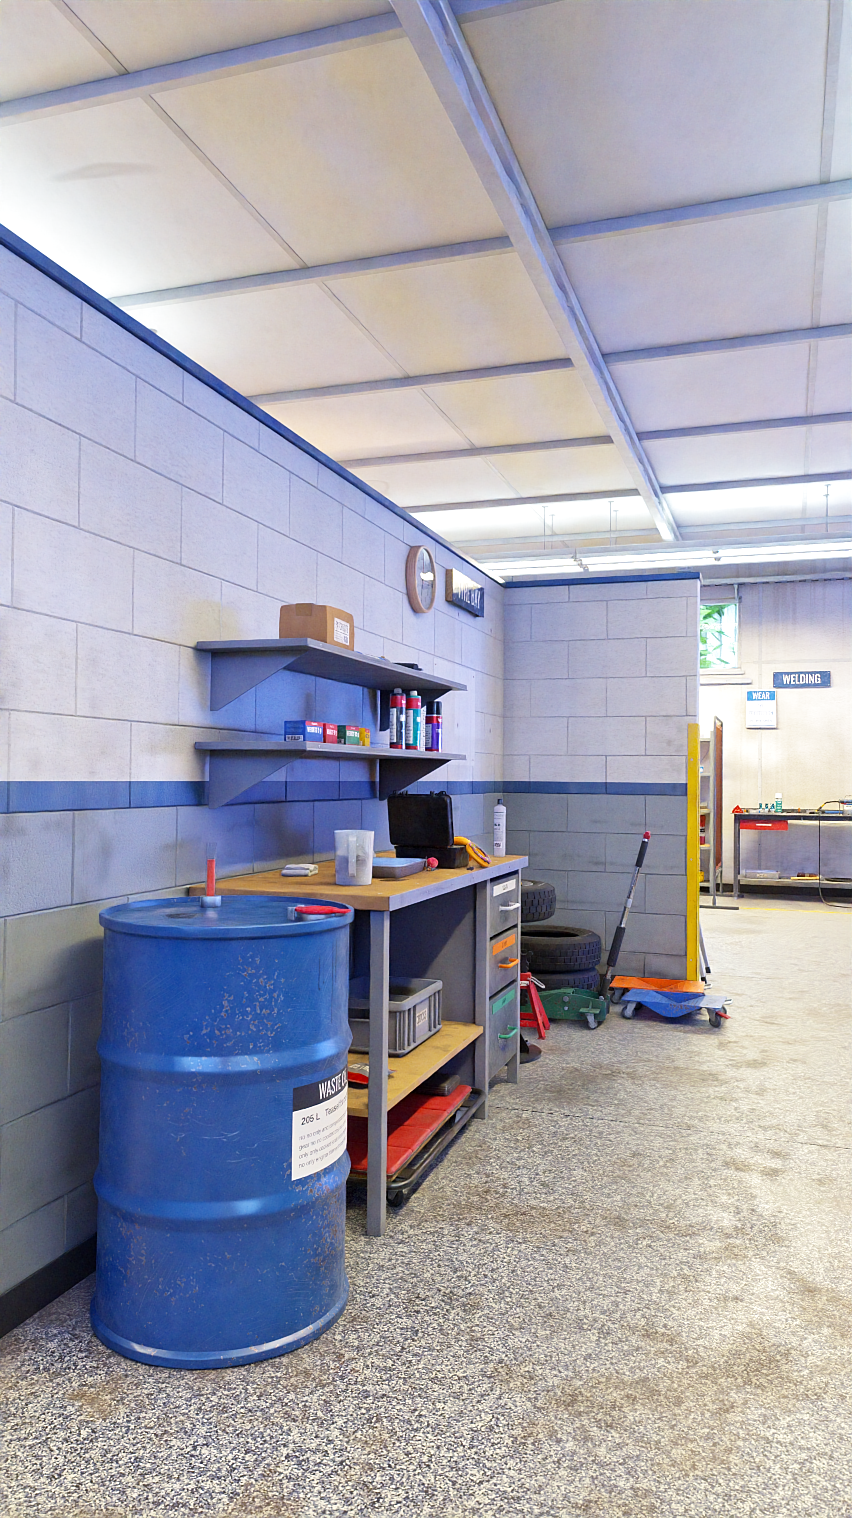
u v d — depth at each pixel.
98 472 2.561
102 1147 2.294
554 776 6.100
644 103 3.983
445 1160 3.300
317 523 3.748
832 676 11.022
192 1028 2.161
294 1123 2.224
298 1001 2.233
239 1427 1.953
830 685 10.993
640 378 6.675
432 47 3.310
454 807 5.300
